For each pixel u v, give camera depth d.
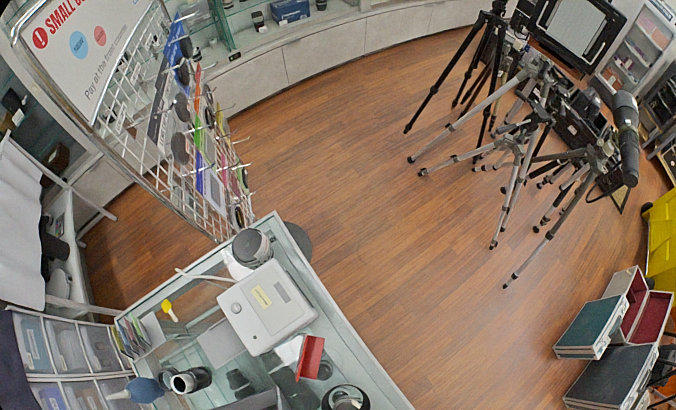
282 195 1.545
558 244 1.428
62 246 0.830
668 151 1.457
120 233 1.444
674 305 0.932
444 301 1.324
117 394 0.262
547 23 0.491
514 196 1.270
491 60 1.305
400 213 1.507
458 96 1.655
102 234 1.437
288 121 1.748
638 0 0.989
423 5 1.739
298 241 1.423
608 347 1.043
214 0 1.011
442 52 2.084
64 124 0.854
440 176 1.597
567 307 1.271
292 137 1.697
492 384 1.137
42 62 0.108
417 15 1.815
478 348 1.221
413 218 1.496
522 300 1.308
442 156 1.651
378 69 1.956
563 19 0.446
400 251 1.427
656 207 1.263
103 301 1.263
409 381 1.172
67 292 0.786
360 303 1.327
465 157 1.278
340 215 1.501
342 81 1.896
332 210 1.512
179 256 1.401
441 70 1.979
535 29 0.547
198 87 0.505
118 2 0.218
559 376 1.107
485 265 1.392
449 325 1.276
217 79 1.389
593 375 0.964
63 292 0.768
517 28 1.644
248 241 0.428
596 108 1.398
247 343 0.345
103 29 0.199
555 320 1.247
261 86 1.647
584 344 0.933
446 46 2.128
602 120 1.566
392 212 1.509
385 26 1.771
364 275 1.380
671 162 1.458
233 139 1.700
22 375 0.285
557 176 1.209
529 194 1.560
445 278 1.370
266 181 1.579
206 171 0.460
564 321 1.239
